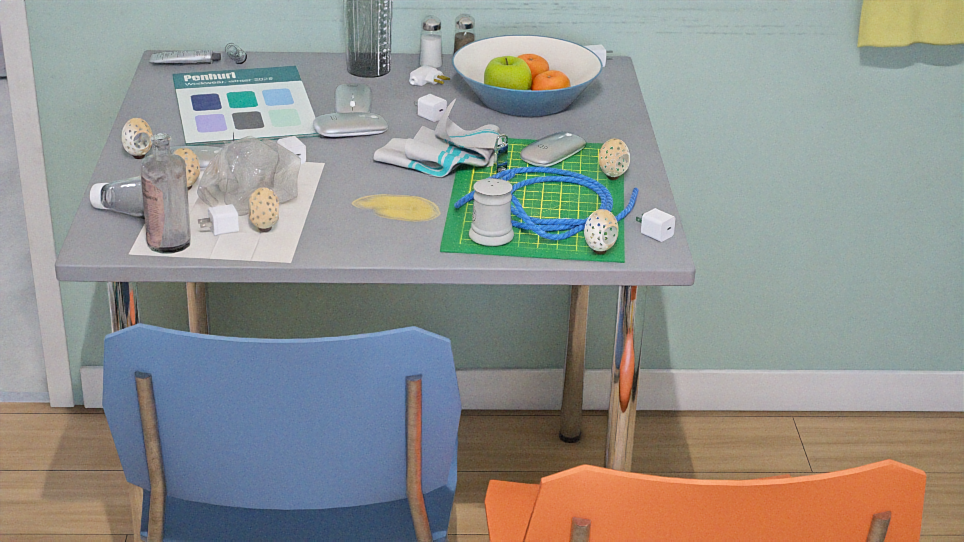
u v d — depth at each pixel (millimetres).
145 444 1801
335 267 2001
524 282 2019
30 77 2670
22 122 2710
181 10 2628
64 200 2797
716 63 2705
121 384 1761
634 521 1529
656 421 3014
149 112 2405
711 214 2850
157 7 2624
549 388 3013
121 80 2687
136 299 2085
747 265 2905
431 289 2910
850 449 2951
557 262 2026
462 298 2922
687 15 2660
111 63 2671
